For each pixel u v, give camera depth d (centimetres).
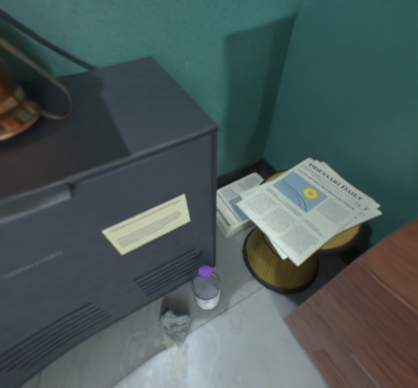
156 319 74.1
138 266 51.1
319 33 61.2
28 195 26.4
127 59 51.6
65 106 37.4
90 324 60.0
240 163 100.1
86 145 31.1
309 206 58.4
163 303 77.1
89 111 36.3
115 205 34.6
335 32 58.0
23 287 37.5
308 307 50.8
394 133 54.6
